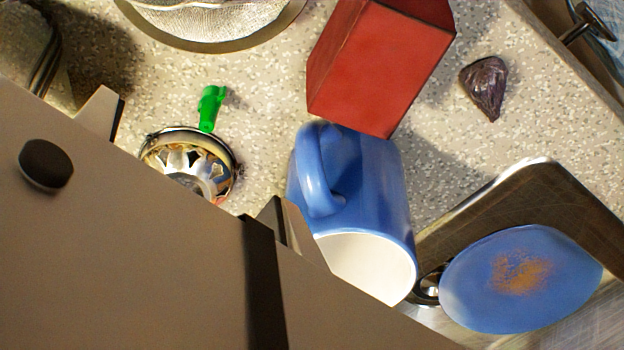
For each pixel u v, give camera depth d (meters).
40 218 0.065
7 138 0.071
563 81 0.426
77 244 0.066
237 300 0.078
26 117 0.076
